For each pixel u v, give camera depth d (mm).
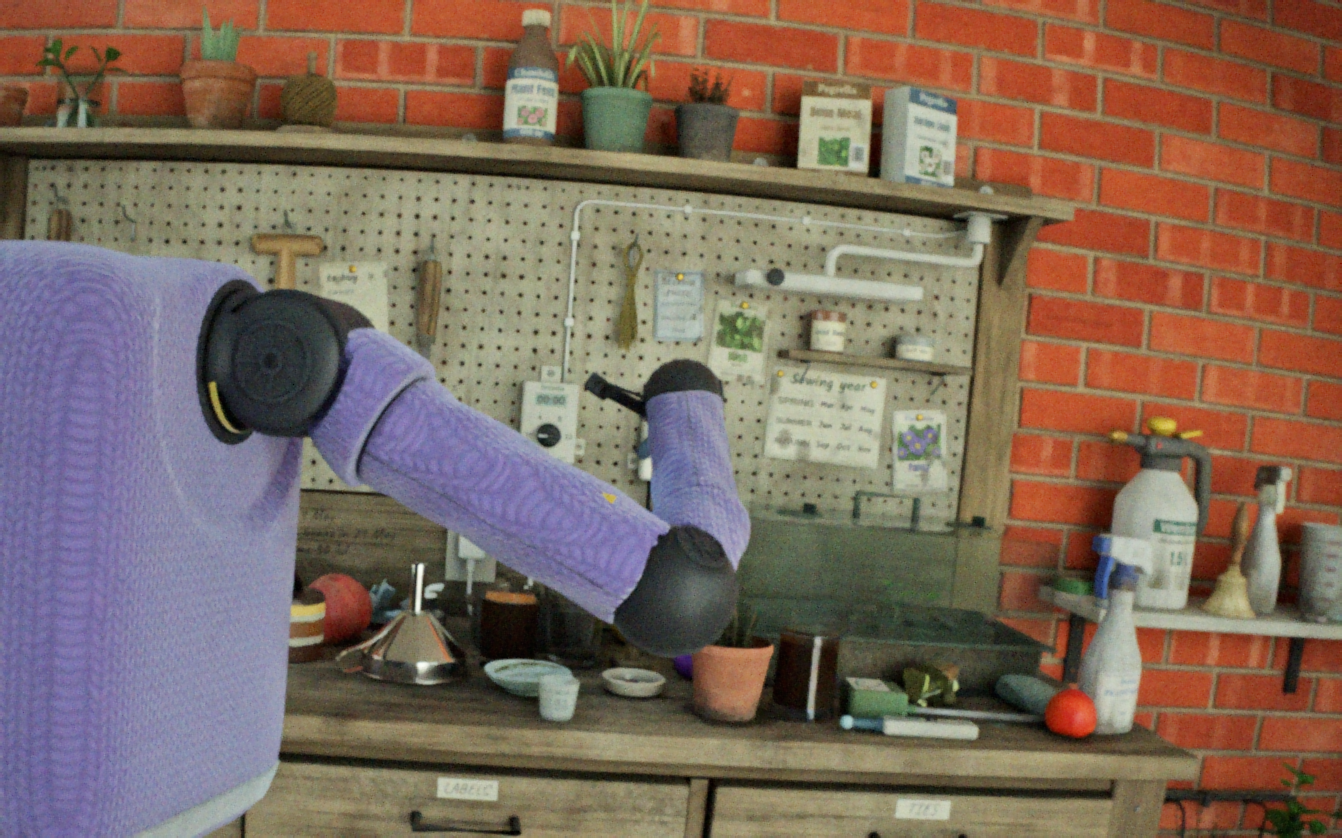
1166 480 1652
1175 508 1632
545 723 1242
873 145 1707
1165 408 1774
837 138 1609
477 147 1551
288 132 1545
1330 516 1804
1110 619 1305
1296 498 1801
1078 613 1685
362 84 1689
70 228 1652
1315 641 1839
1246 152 1707
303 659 1424
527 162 1571
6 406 743
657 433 1015
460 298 1701
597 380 1134
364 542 1745
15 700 757
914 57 1685
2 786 764
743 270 1639
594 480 856
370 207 1678
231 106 1571
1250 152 1707
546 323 1708
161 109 1687
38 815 765
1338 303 1747
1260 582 1680
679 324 1708
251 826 1244
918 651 1462
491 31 1675
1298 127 1699
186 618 859
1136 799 1267
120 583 778
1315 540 1689
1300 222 1725
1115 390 1770
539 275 1697
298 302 846
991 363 1712
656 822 1248
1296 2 1663
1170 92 1692
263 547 967
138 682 807
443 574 1754
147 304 779
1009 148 1711
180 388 838
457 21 1672
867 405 1730
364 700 1282
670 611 824
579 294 1702
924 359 1663
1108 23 1674
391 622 1404
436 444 838
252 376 854
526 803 1243
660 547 834
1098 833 1259
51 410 740
